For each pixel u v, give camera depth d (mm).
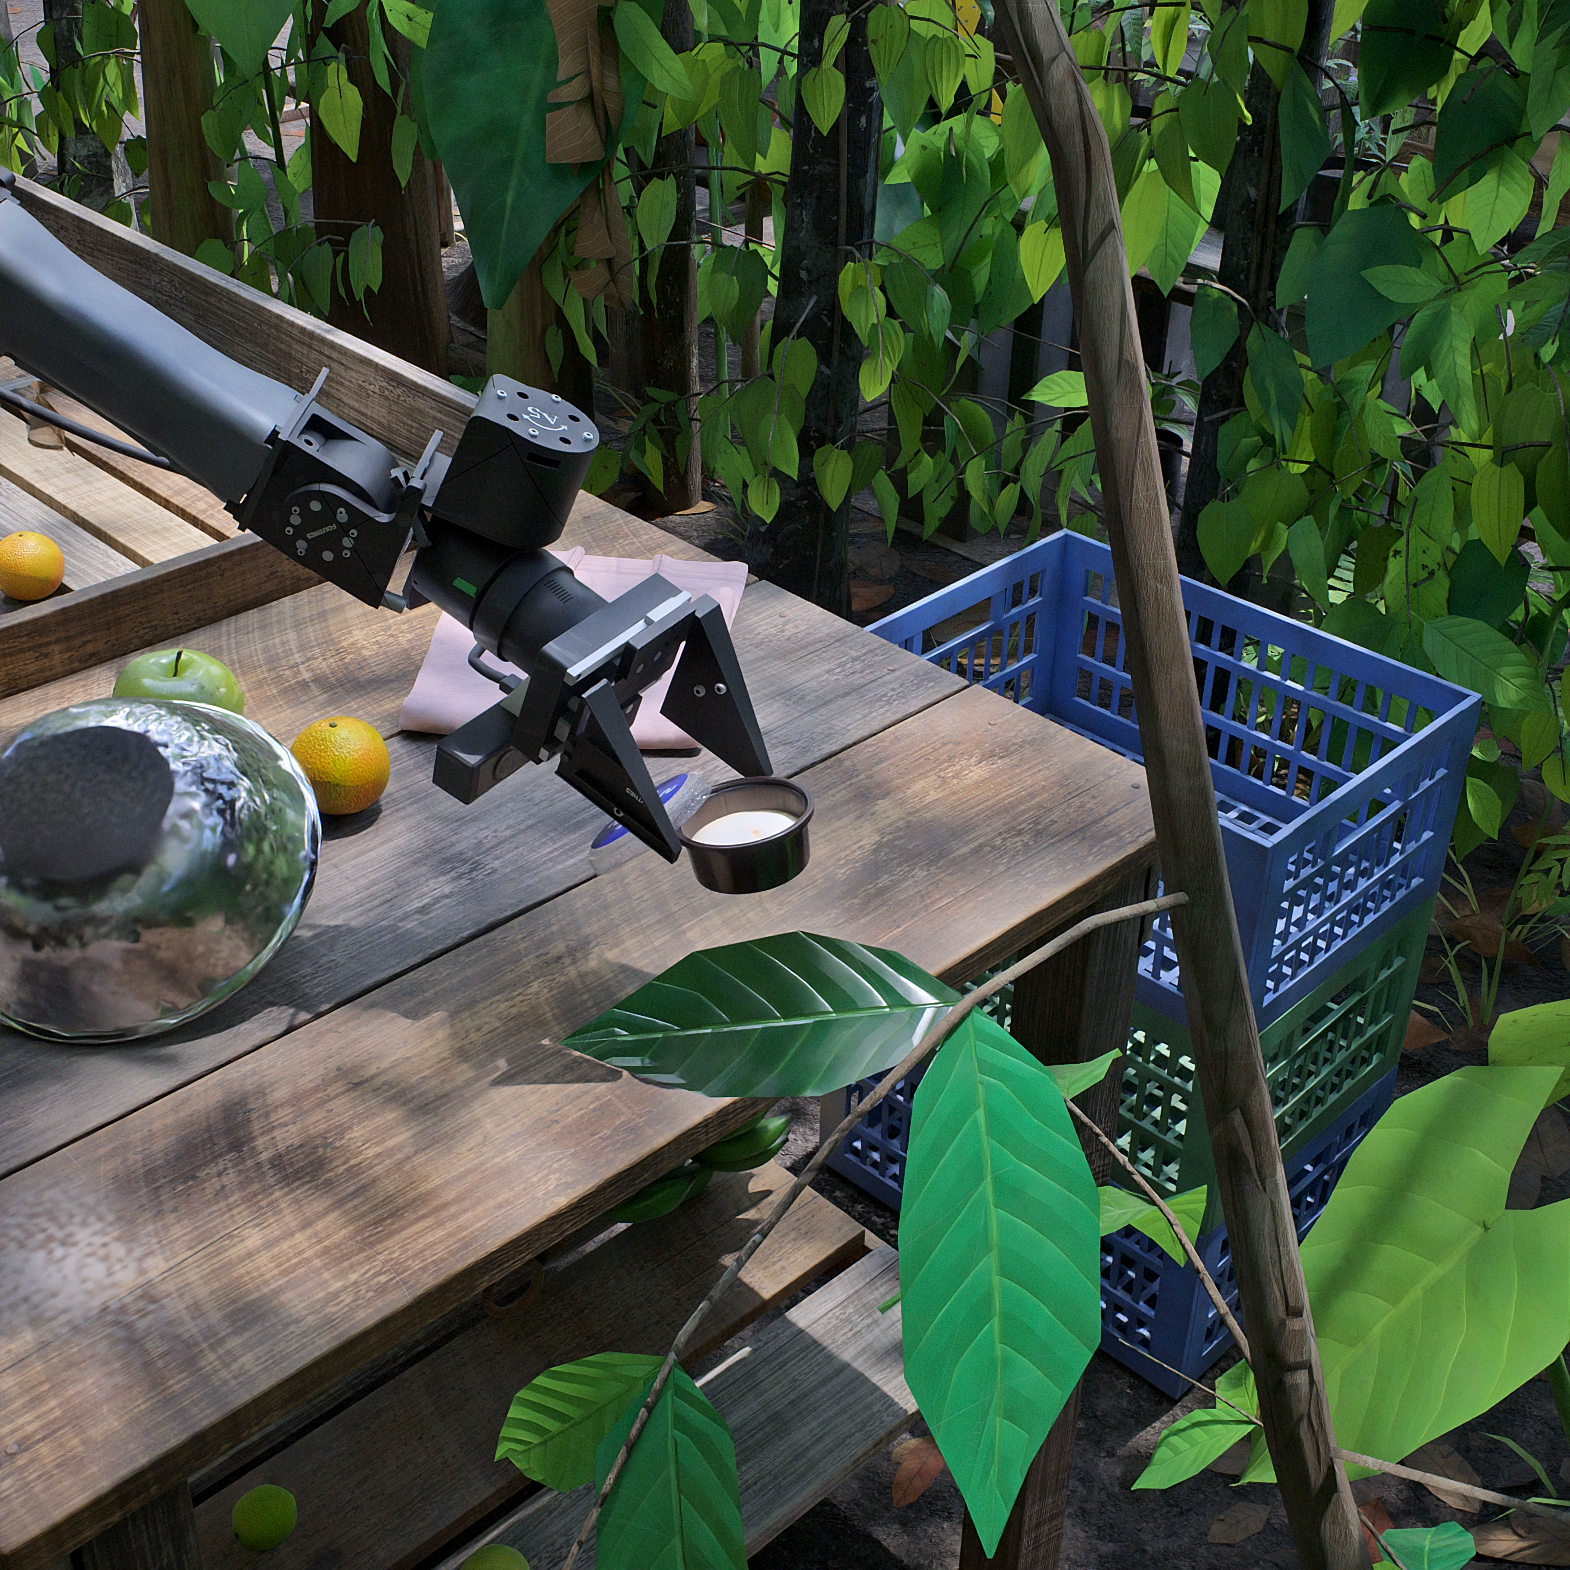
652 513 3586
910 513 3571
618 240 2957
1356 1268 1313
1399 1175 1306
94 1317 977
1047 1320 522
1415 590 2284
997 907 1259
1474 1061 2429
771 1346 1672
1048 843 1317
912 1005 521
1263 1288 664
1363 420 2278
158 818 1121
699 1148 1108
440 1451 1580
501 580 1086
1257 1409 1146
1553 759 2319
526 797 1350
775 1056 517
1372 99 2394
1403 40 2325
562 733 1080
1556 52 2131
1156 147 2378
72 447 1866
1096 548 2088
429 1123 1091
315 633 1526
